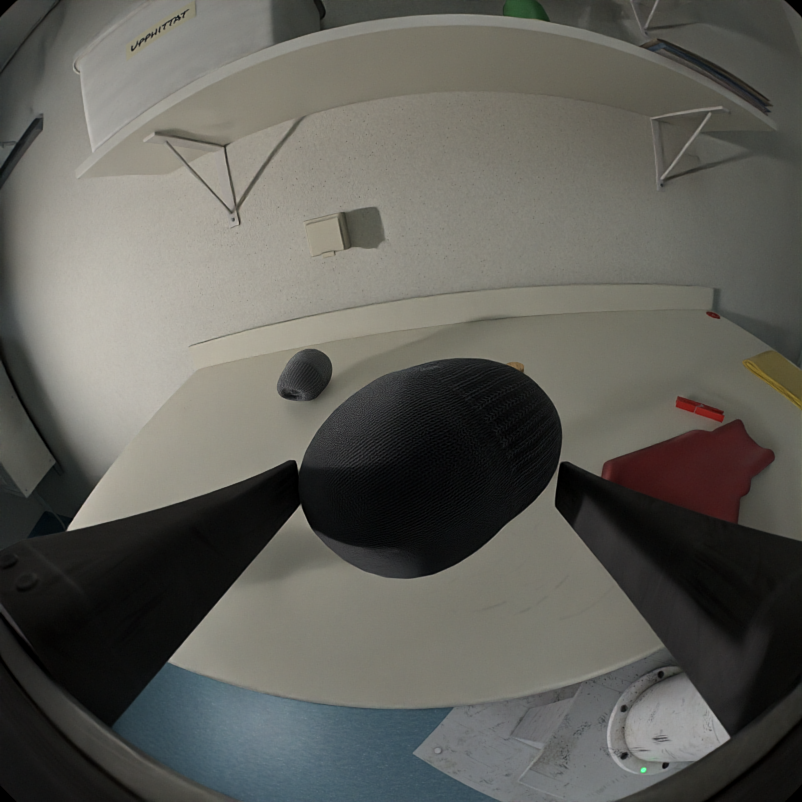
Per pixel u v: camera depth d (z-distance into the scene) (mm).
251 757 467
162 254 542
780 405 240
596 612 157
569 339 492
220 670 150
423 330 607
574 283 588
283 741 536
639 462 238
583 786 101
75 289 552
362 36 189
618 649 129
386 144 454
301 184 492
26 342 618
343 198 511
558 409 346
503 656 151
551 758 141
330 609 197
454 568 214
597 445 286
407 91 378
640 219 491
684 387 329
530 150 445
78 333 626
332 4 260
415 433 78
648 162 413
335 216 493
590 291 562
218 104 259
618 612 151
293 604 201
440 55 250
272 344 638
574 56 207
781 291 494
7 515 961
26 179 312
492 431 83
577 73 256
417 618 185
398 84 344
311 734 566
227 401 495
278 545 250
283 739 542
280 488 90
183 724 515
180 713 550
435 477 74
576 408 341
